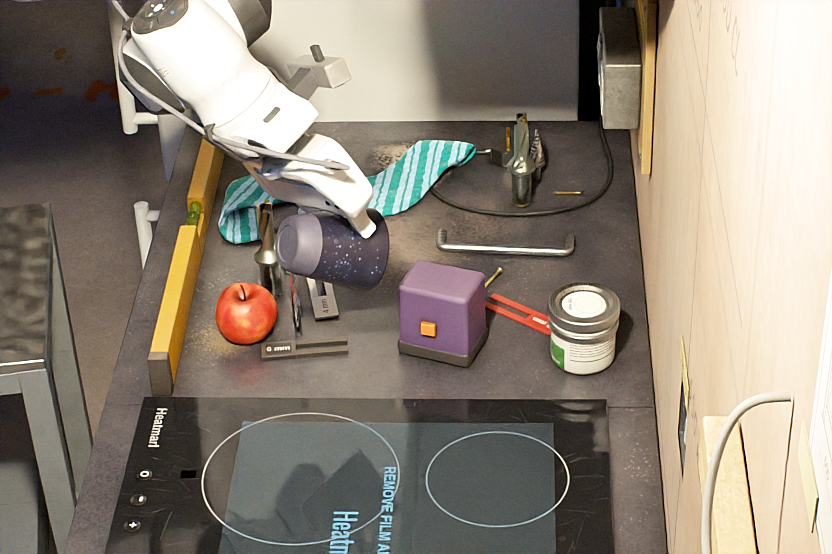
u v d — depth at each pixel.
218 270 2.227
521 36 2.453
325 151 1.805
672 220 1.784
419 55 2.477
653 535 1.819
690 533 1.574
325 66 1.838
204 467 1.918
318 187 1.799
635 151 2.363
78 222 3.988
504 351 2.076
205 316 2.150
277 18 2.453
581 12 3.063
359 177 1.814
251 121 1.806
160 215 2.333
